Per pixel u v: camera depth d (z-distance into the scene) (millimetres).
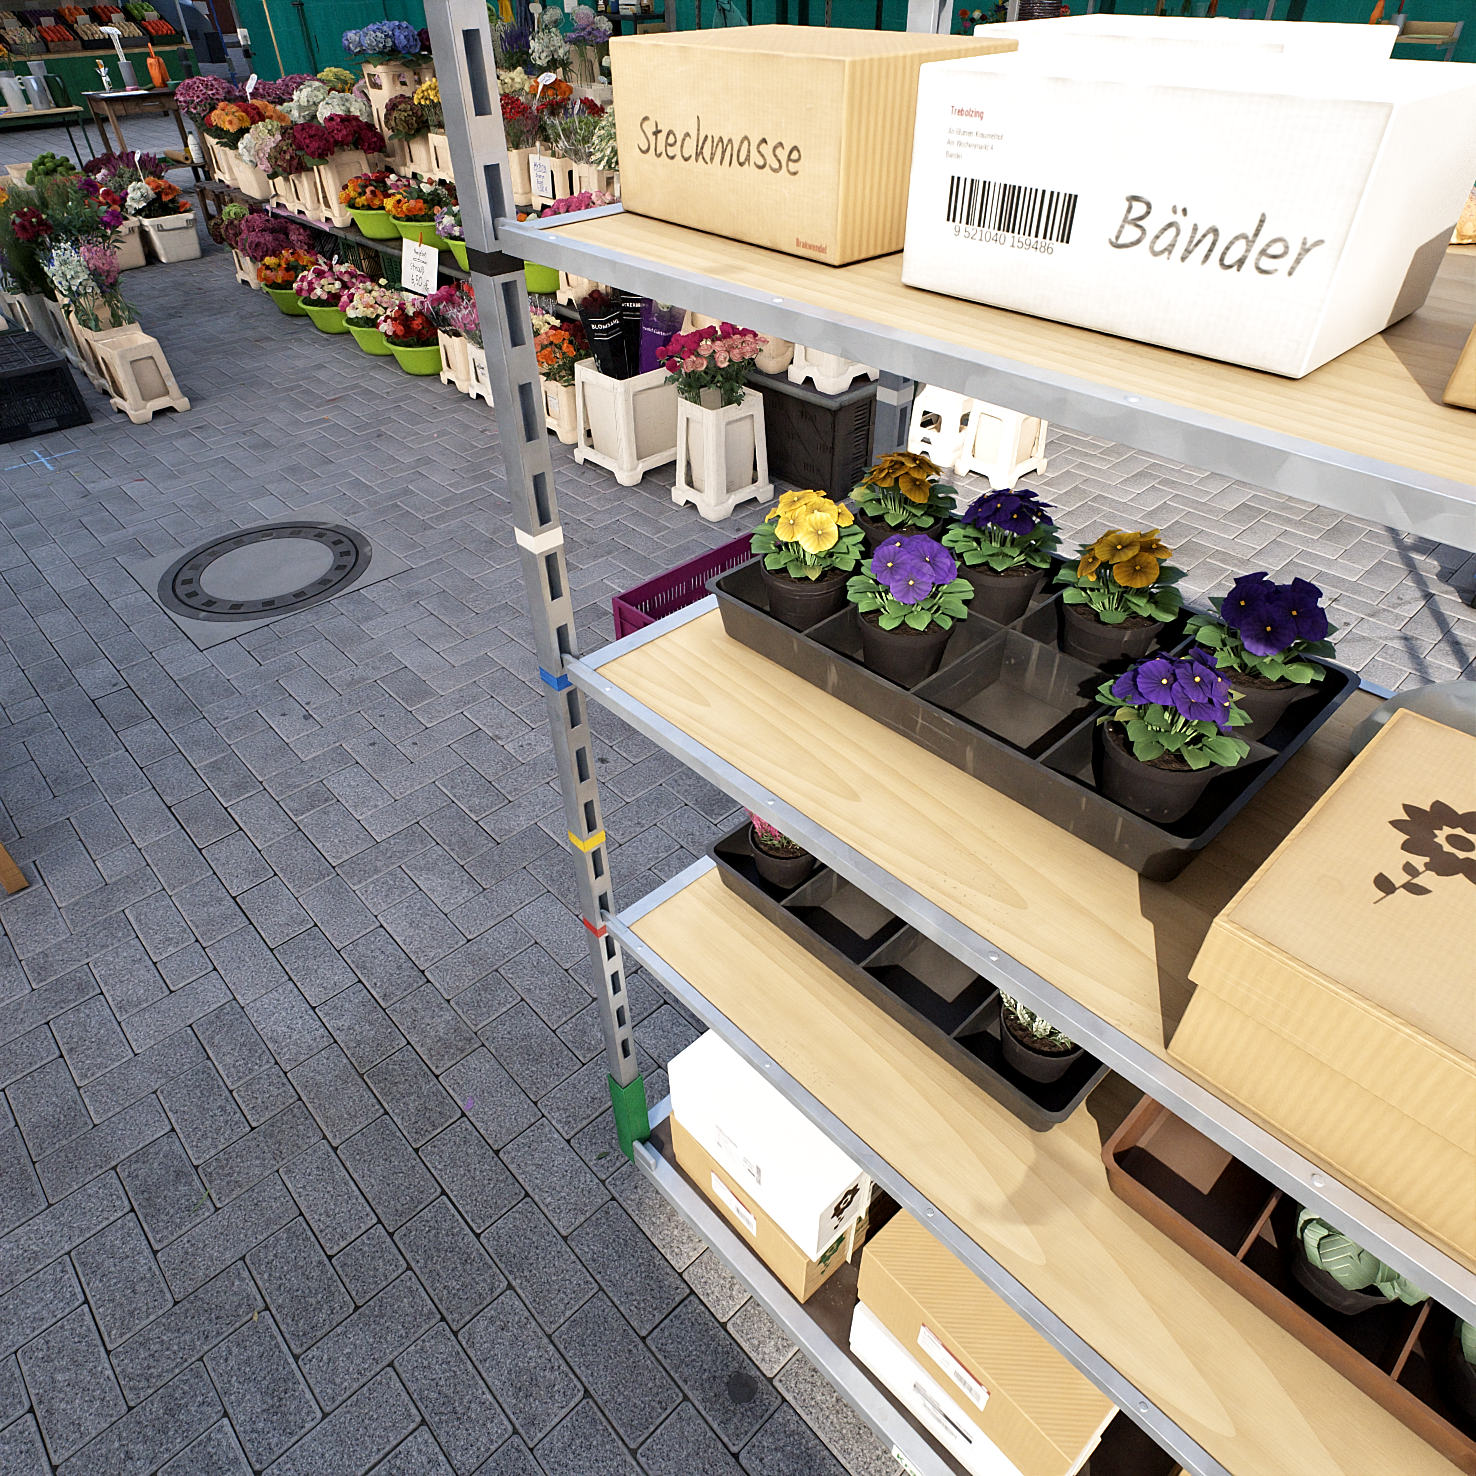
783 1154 1293
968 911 731
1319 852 585
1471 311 539
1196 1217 943
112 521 3876
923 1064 1080
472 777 2651
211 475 4203
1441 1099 494
